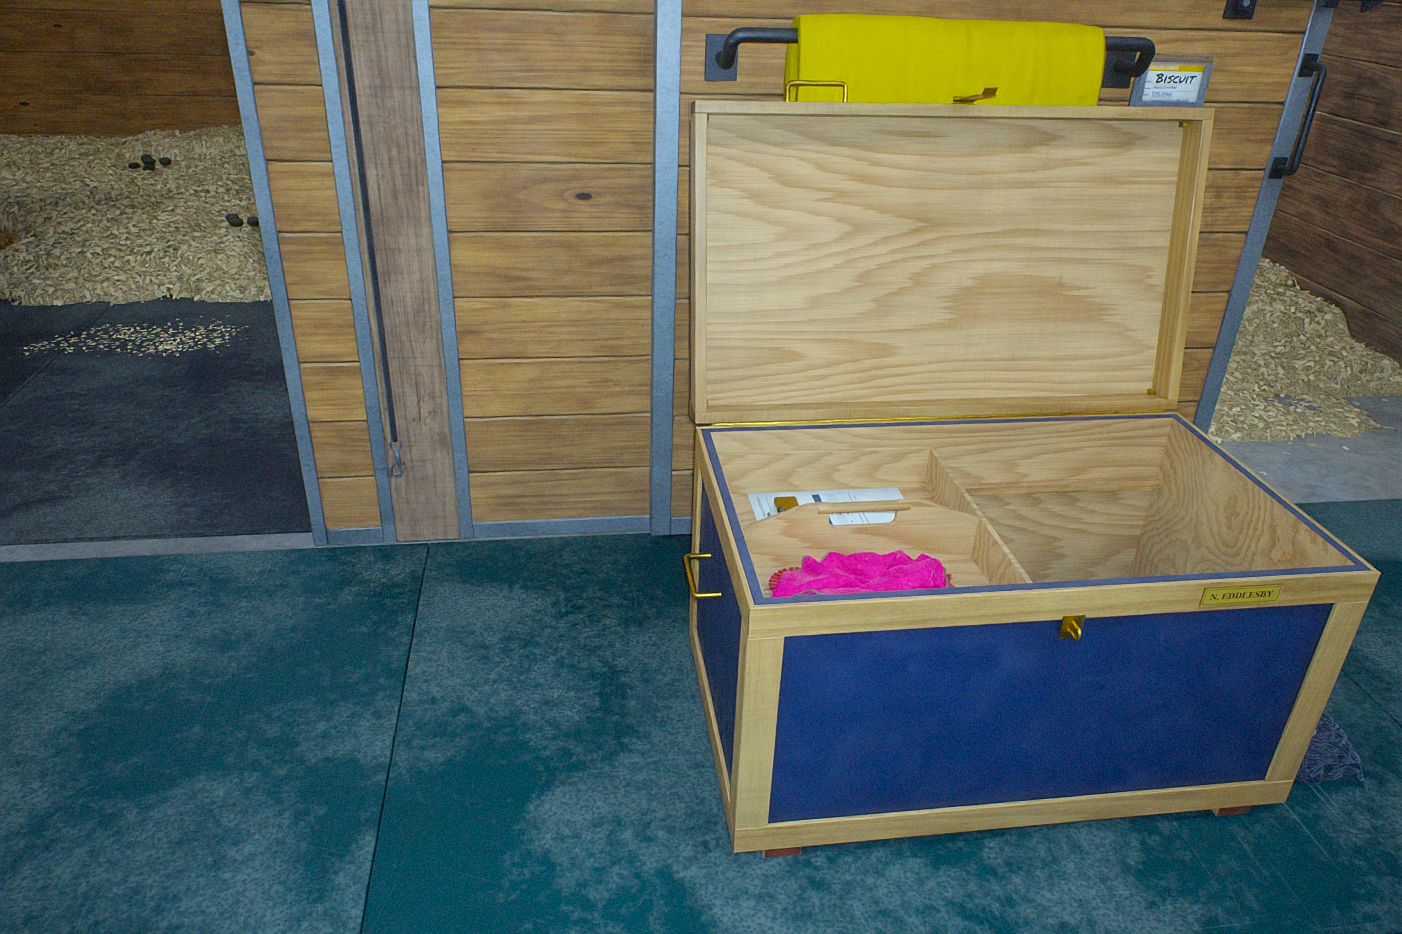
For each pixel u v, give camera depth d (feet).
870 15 5.813
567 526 7.774
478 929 4.767
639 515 7.837
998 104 6.002
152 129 17.032
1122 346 6.394
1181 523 6.228
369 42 5.999
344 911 4.825
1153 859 5.273
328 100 6.126
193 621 6.706
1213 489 5.910
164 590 6.992
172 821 5.256
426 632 6.694
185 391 9.722
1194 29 6.484
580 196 6.639
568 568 7.405
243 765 5.612
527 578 7.275
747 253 5.895
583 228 6.740
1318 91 6.572
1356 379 10.794
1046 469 6.325
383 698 6.125
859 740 4.878
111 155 16.080
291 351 6.819
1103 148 6.043
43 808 5.299
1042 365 6.348
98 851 5.075
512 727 5.949
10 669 6.230
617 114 6.427
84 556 7.311
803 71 5.761
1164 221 6.219
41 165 15.309
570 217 6.694
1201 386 7.752
